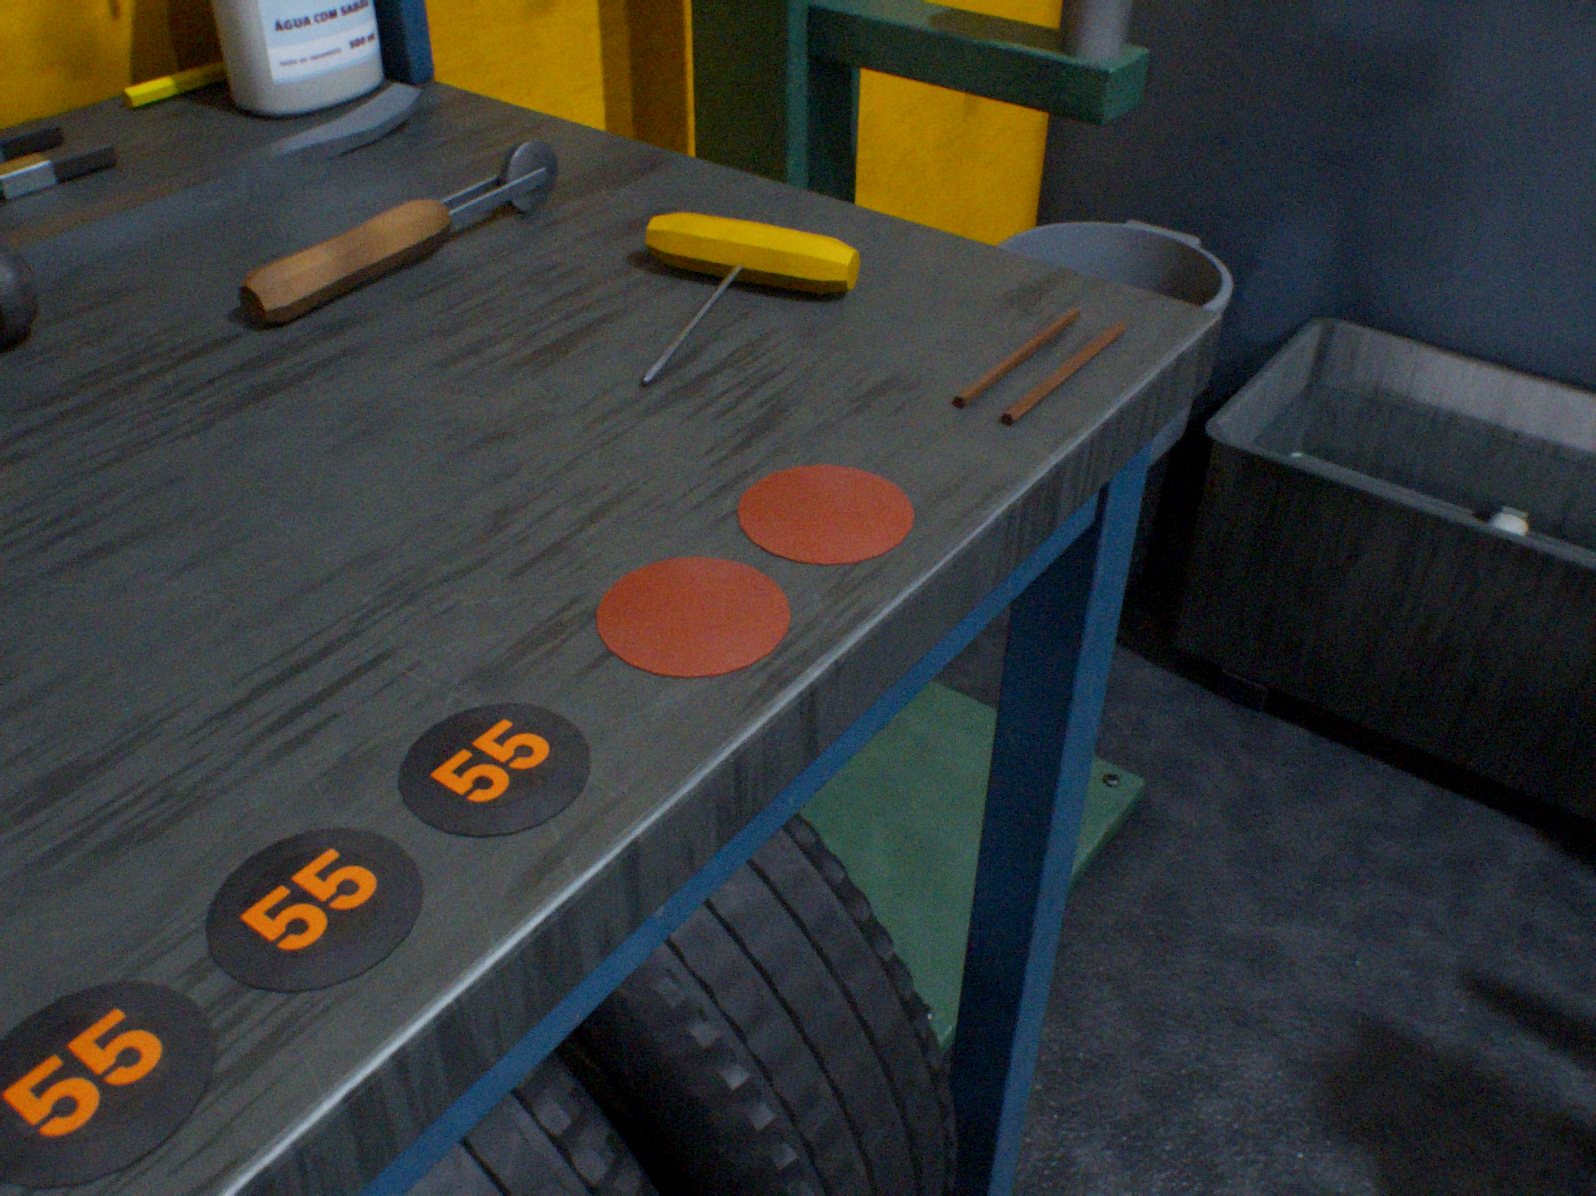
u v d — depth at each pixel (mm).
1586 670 1460
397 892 384
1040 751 804
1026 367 620
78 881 389
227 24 821
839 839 1523
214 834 402
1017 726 805
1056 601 744
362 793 416
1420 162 1678
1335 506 1540
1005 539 547
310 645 468
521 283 680
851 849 1512
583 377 609
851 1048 818
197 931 376
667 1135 784
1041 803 823
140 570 499
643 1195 717
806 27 1098
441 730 434
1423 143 1666
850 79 1171
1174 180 1868
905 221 742
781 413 588
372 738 434
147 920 378
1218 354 1949
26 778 419
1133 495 720
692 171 793
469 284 679
